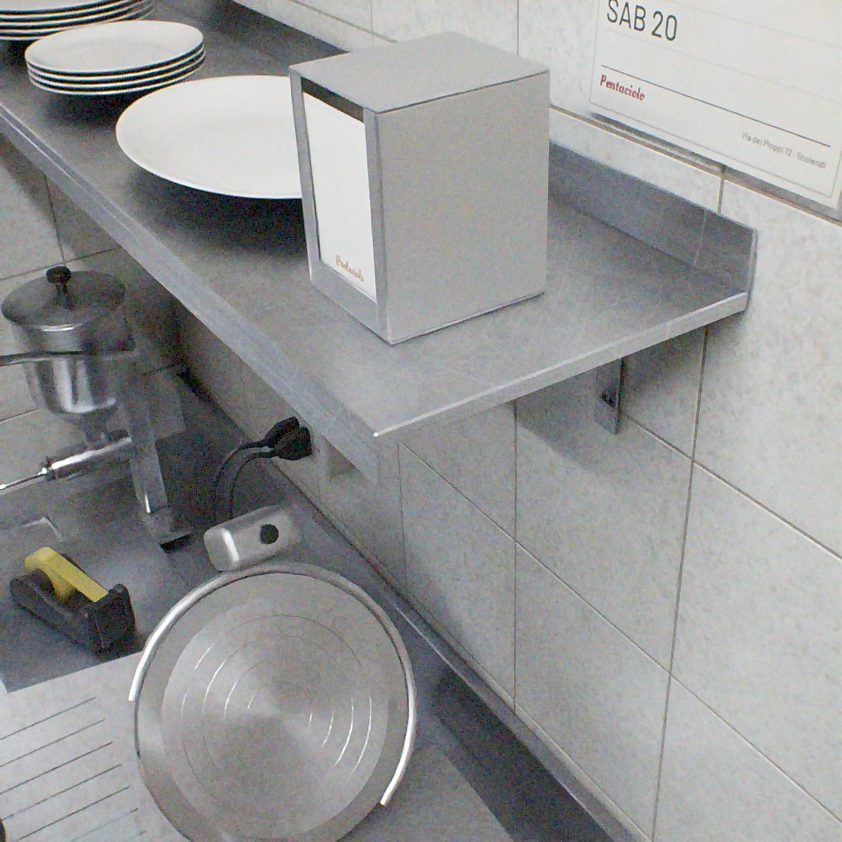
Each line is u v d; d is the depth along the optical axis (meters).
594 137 0.784
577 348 0.656
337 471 1.319
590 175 0.790
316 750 1.061
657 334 0.675
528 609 1.087
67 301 1.406
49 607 1.287
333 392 0.628
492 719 1.192
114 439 1.547
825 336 0.668
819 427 0.696
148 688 1.007
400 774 1.091
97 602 1.255
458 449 1.101
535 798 1.167
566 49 0.778
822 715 0.780
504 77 0.626
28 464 1.709
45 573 1.301
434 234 0.647
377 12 0.967
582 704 1.059
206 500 1.669
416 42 0.688
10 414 1.657
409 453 1.196
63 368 1.406
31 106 1.056
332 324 0.691
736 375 0.742
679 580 0.870
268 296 0.725
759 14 0.631
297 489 1.512
